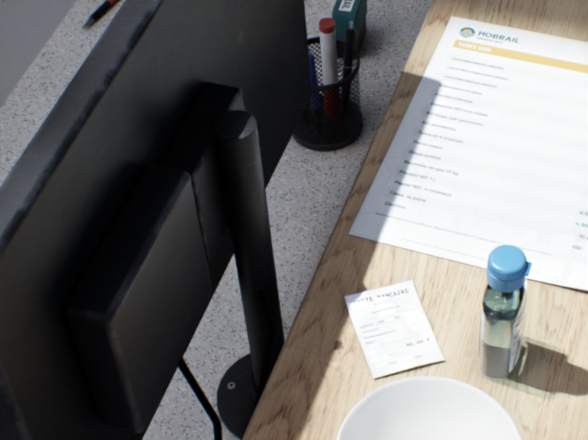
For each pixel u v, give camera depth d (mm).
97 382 902
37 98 1535
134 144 908
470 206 1107
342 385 995
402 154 1154
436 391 937
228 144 959
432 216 1103
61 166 809
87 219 861
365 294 1046
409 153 1154
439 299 1044
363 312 1037
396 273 1065
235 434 1204
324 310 1044
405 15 1590
